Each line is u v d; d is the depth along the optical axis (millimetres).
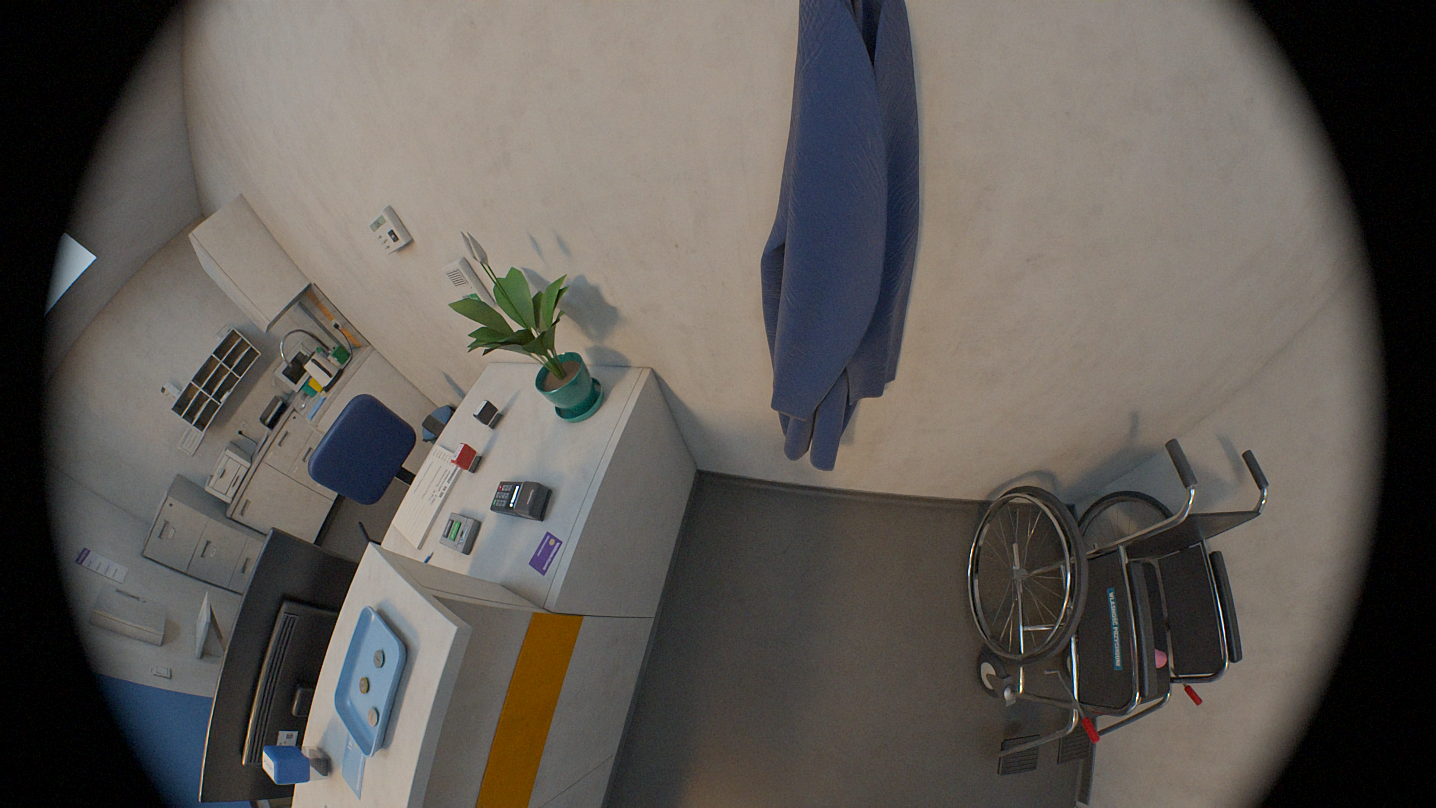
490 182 459
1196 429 349
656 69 289
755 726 800
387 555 302
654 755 764
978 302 451
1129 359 369
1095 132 160
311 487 1436
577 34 246
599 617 666
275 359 1247
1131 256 242
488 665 342
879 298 434
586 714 582
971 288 436
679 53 268
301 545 239
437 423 1006
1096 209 232
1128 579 308
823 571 1104
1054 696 549
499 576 556
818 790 615
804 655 930
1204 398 291
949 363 584
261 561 171
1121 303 306
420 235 585
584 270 623
